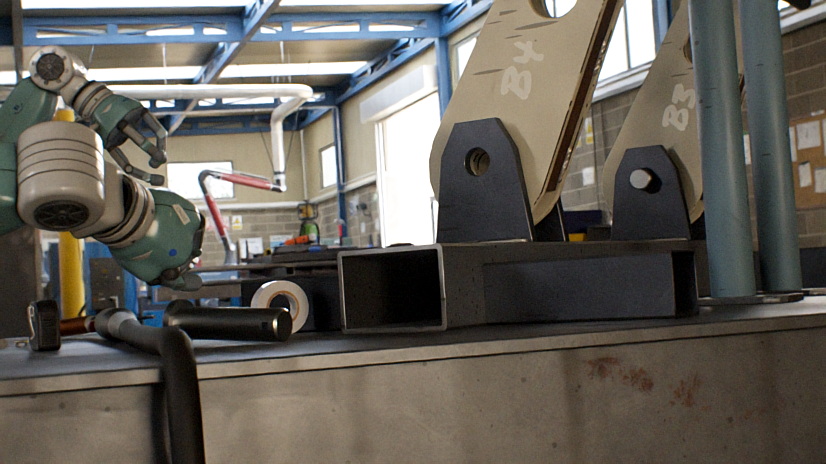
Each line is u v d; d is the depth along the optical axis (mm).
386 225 21424
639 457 940
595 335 892
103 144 1715
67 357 1007
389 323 1187
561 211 1287
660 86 1646
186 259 1015
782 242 1411
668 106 1639
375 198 22092
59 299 15184
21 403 800
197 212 1028
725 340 972
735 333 930
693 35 1293
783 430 983
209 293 10139
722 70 1273
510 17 1257
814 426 992
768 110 1422
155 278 1023
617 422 936
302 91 18670
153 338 844
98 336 1576
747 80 1441
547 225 1289
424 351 849
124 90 17794
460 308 1085
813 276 1635
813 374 996
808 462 988
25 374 791
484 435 901
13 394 761
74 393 811
